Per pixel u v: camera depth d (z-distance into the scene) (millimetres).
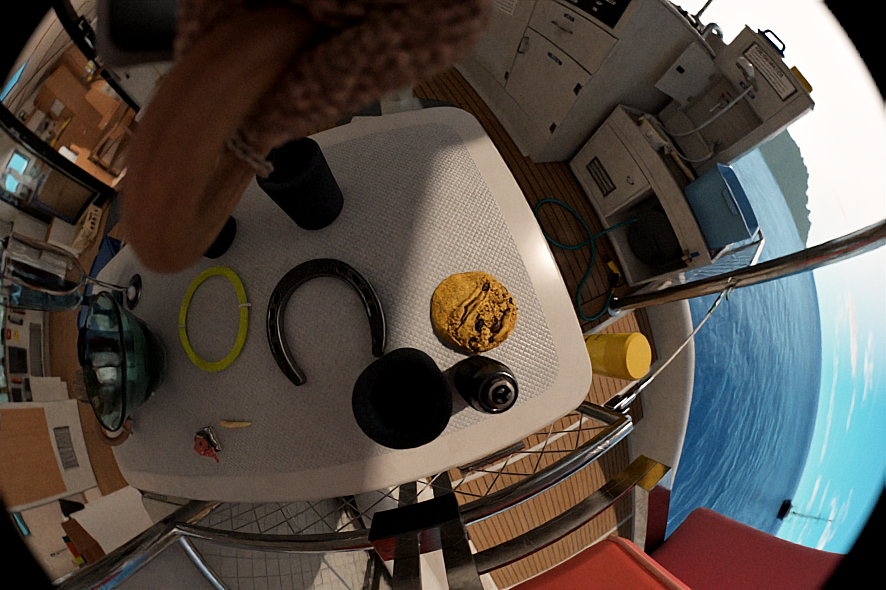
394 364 122
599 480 1430
